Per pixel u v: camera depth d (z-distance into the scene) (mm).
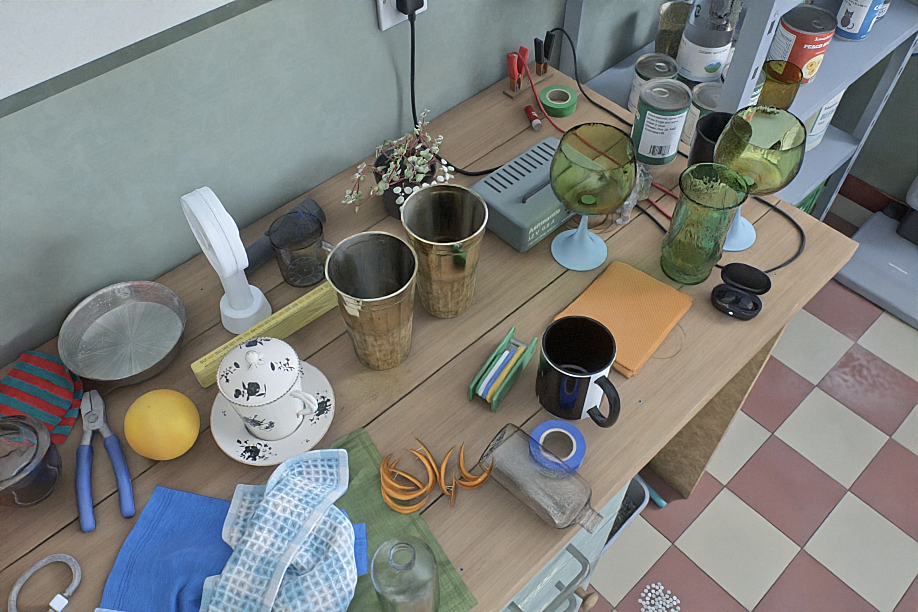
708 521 1698
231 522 768
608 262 1021
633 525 1693
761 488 1747
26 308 897
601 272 1010
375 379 905
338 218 1078
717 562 1639
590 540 957
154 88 847
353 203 1098
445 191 898
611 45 1480
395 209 1056
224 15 854
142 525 788
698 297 982
